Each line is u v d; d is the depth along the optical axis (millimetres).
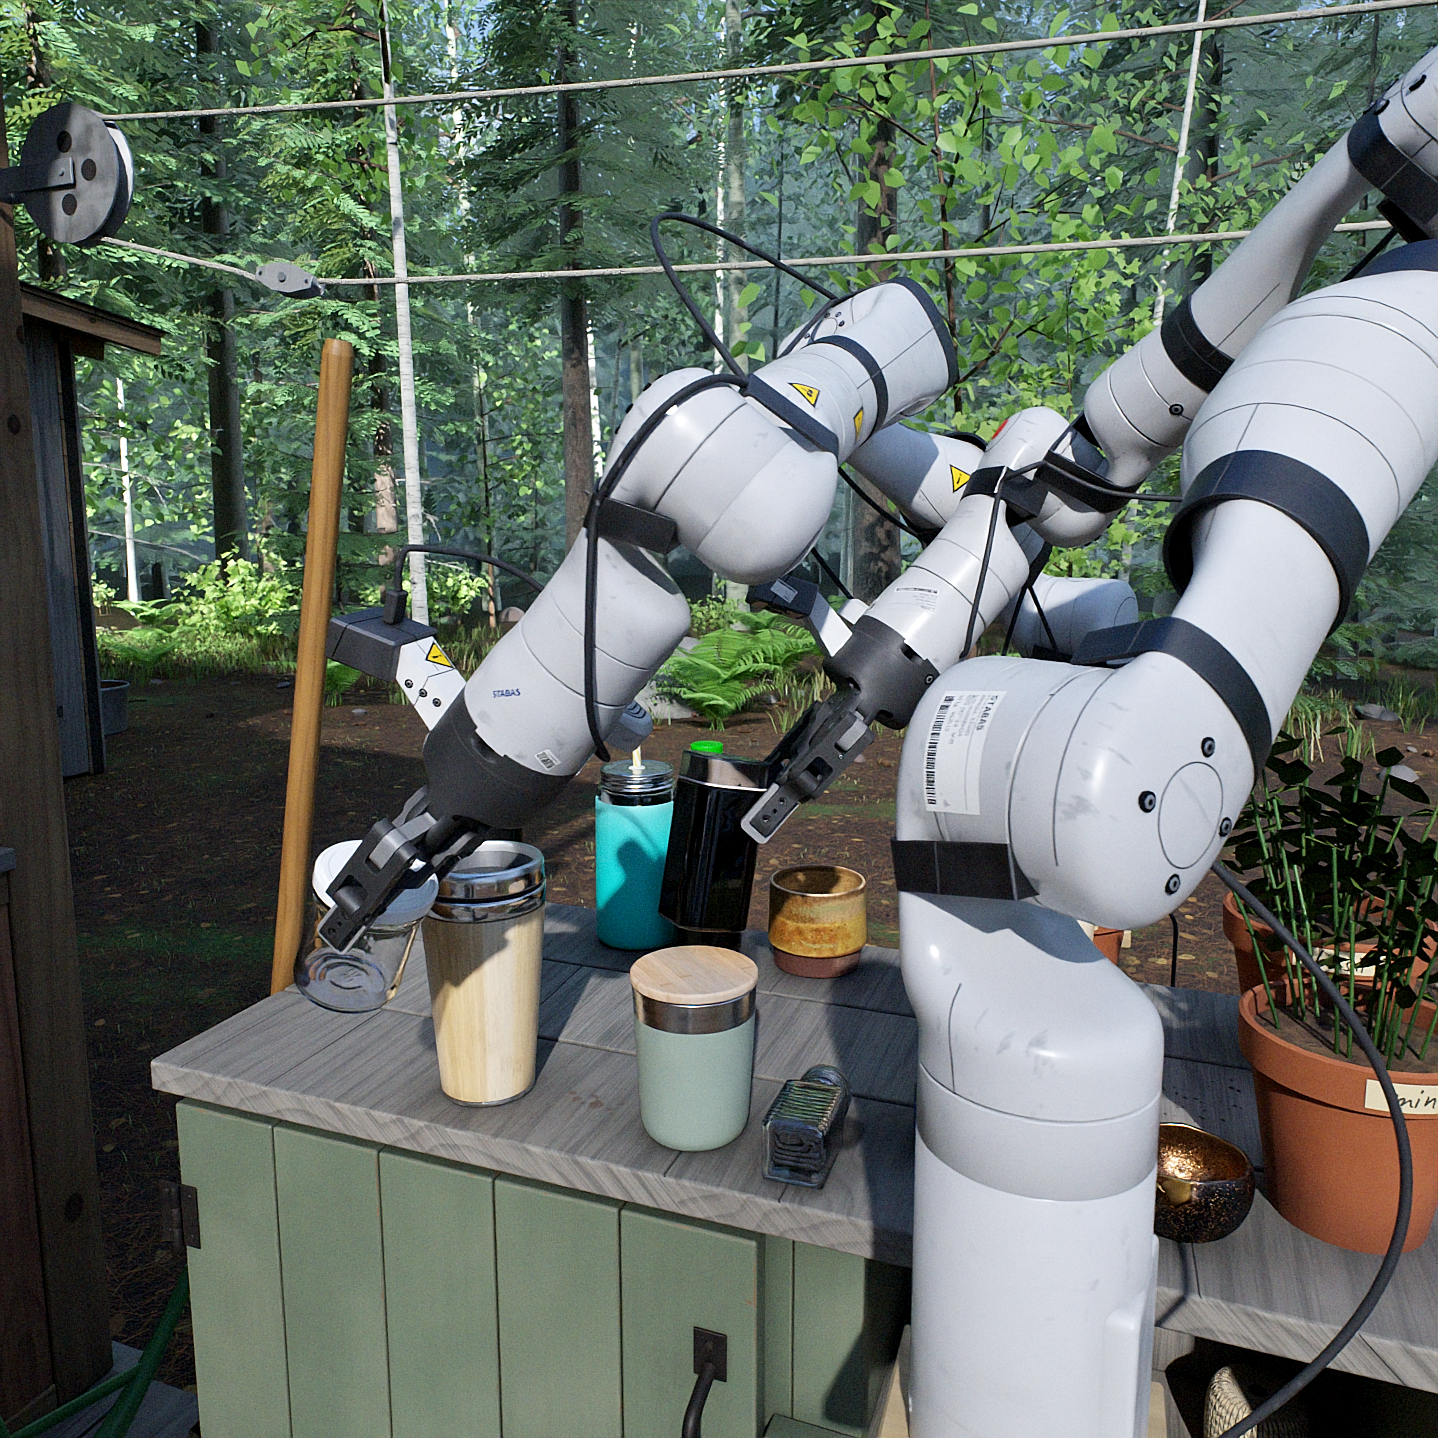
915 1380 452
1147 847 362
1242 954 820
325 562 863
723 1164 697
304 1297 809
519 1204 727
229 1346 845
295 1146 792
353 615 599
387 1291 779
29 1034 1441
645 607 520
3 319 1361
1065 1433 410
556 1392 737
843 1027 887
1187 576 473
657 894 1039
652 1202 690
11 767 1400
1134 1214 407
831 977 983
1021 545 910
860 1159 702
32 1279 1467
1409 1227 606
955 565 760
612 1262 707
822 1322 683
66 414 5177
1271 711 399
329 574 869
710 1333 685
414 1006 927
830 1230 648
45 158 1266
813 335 759
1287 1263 603
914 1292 451
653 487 494
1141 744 363
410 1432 789
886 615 761
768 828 736
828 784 721
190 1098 838
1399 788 750
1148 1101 404
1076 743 366
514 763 551
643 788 1026
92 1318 1553
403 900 625
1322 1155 609
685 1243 685
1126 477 735
